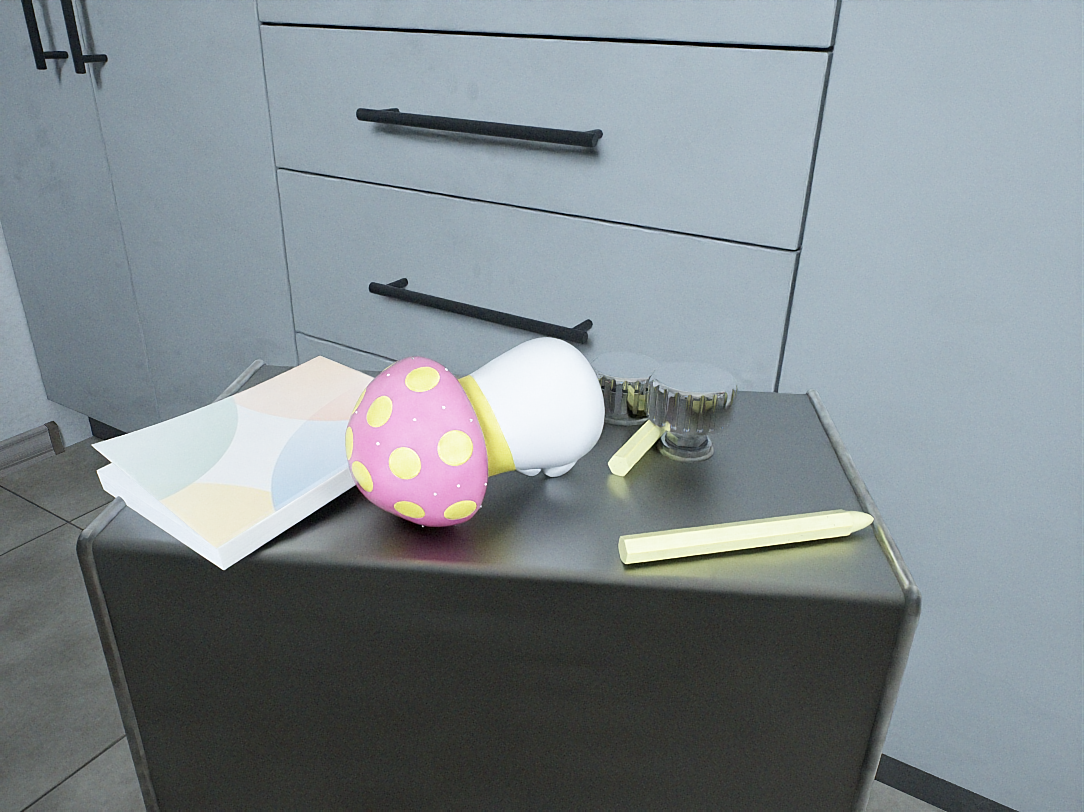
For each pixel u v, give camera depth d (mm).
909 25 571
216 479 386
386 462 345
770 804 406
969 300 614
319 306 993
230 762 426
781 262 678
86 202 1171
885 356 661
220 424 427
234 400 449
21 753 904
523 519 394
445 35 767
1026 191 570
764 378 723
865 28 585
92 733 931
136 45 996
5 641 1059
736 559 369
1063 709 689
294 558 367
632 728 392
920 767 783
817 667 367
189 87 973
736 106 651
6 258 1343
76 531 1277
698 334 741
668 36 660
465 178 813
